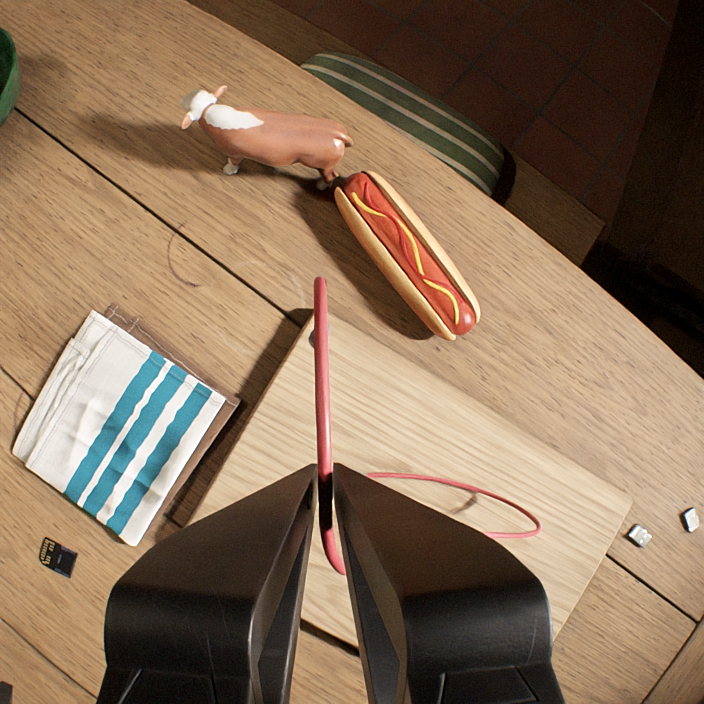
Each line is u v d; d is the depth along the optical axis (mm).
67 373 425
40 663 407
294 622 106
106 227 443
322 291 151
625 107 1313
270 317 446
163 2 464
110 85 454
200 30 463
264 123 385
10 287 433
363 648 103
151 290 441
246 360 442
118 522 414
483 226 463
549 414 453
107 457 419
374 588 88
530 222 791
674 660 444
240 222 450
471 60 1293
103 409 422
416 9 1297
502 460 429
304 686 421
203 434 429
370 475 414
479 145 740
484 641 66
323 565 414
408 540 89
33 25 455
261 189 454
